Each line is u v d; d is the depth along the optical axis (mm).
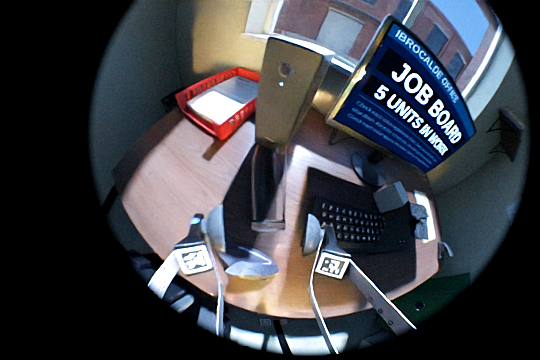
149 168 114
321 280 126
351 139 495
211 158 227
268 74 171
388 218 263
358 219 238
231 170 234
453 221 443
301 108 203
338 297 93
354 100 255
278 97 197
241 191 214
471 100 290
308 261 155
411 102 210
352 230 213
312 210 229
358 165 387
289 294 89
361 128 298
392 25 127
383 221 248
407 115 232
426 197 417
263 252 145
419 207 342
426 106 198
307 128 435
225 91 365
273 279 108
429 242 219
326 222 213
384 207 280
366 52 184
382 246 194
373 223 237
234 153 265
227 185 208
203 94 311
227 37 399
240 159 262
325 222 213
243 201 201
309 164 332
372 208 294
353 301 82
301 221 217
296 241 182
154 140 155
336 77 453
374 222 242
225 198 188
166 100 456
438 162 283
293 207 234
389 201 270
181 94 236
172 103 474
